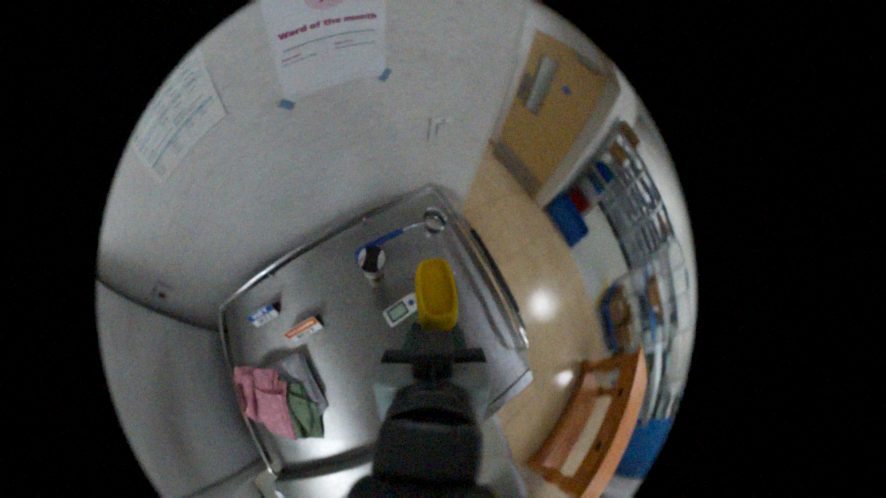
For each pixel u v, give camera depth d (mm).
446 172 637
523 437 1191
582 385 1165
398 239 501
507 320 446
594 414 1124
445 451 81
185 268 302
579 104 506
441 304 185
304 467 336
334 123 305
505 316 448
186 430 197
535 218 1804
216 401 421
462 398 117
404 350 179
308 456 348
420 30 139
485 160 2035
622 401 476
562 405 1238
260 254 509
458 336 209
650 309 534
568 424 1064
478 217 1760
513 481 1045
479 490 53
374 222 514
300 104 224
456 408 99
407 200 695
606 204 1865
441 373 135
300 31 76
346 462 337
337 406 391
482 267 483
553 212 1789
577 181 1373
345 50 155
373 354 426
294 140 289
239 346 417
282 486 267
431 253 491
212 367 484
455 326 232
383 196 613
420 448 84
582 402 1109
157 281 216
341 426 378
